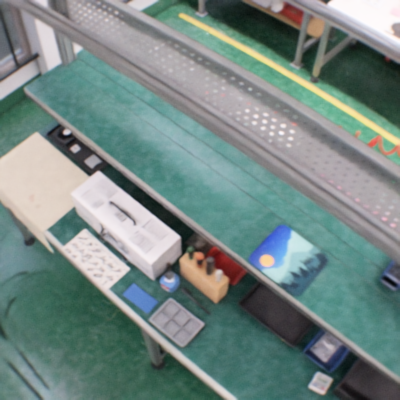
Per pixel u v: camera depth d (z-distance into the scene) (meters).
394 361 1.603
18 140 3.594
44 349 2.735
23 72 3.649
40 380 2.628
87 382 2.637
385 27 3.182
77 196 2.128
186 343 1.964
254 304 2.085
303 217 1.929
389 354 1.618
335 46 4.235
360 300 1.736
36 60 3.678
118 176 2.445
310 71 4.033
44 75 2.363
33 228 2.388
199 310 2.072
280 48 4.189
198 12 4.456
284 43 4.230
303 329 2.021
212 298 2.075
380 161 1.404
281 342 1.994
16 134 3.627
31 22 3.286
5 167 2.470
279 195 1.987
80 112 2.221
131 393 2.611
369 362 1.650
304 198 1.978
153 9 4.365
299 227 1.905
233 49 4.165
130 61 1.361
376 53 4.210
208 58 1.701
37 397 2.570
